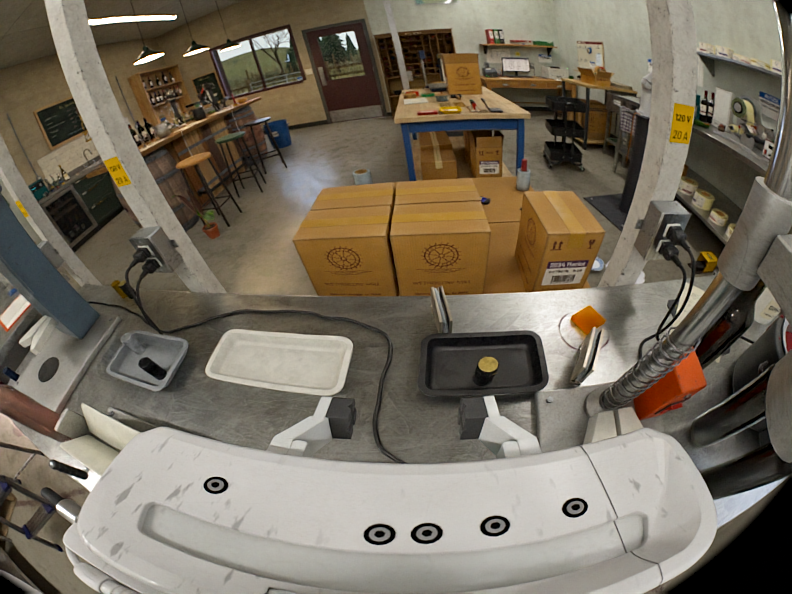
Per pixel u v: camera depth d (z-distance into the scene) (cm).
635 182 162.3
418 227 87.5
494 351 47.4
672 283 46.0
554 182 238.0
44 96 267.0
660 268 132.1
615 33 203.6
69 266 88.6
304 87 513.9
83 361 57.2
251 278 203.4
